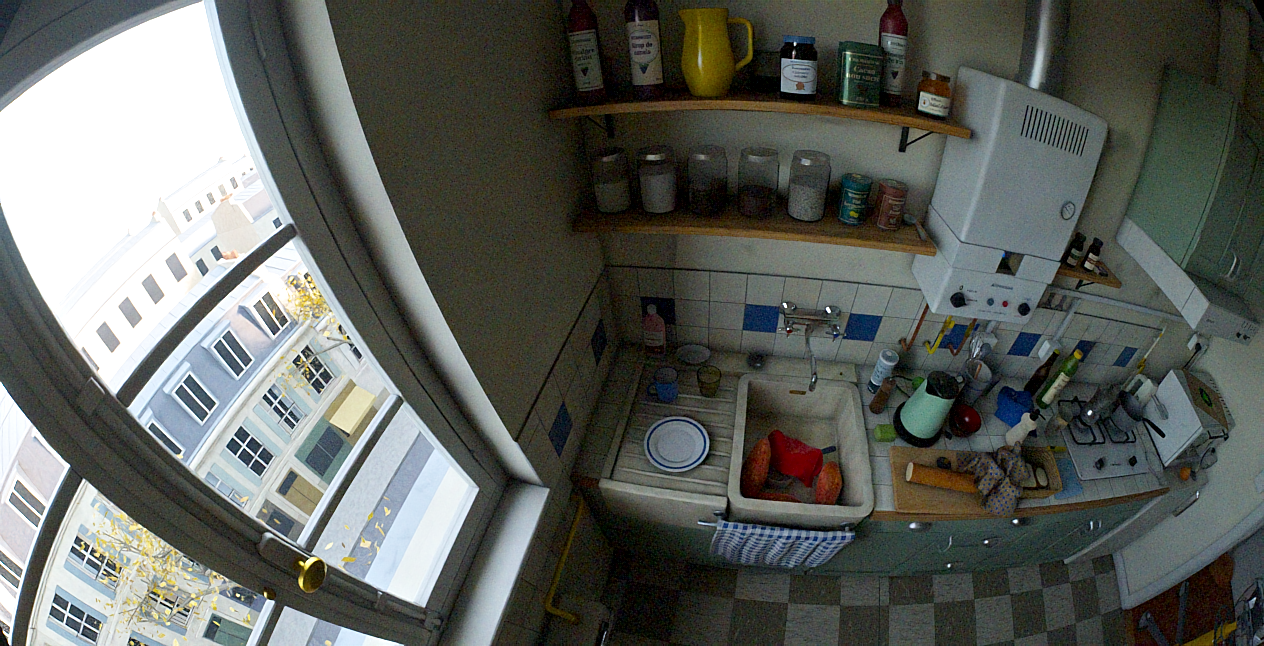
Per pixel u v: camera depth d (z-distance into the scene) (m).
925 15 0.568
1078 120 0.423
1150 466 0.660
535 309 0.873
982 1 0.480
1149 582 0.627
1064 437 0.905
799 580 1.523
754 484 1.126
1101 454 0.796
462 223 0.596
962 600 1.236
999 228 0.663
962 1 0.504
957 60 0.608
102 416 0.141
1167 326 0.700
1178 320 0.645
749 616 1.439
